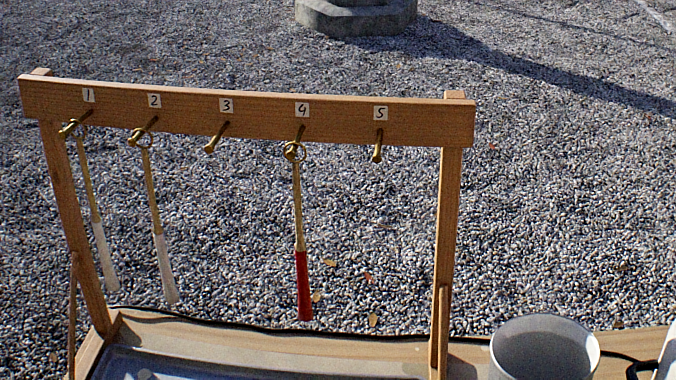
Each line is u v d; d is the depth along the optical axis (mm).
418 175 2584
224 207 2278
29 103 641
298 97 646
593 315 1811
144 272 1885
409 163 2679
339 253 2079
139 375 716
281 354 799
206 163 2560
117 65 3466
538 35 4333
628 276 1987
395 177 2582
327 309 1813
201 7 4578
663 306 1855
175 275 1873
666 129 3031
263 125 652
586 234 2230
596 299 1903
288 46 3929
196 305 1755
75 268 703
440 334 705
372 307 1828
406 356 815
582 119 3135
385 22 4165
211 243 2061
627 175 2623
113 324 779
